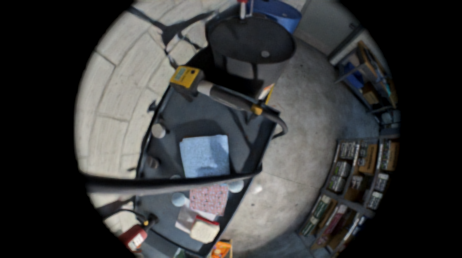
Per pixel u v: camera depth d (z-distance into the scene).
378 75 0.666
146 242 0.363
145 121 0.502
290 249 1.127
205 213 0.501
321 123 1.428
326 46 1.411
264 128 0.567
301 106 1.450
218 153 0.524
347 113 1.473
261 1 0.606
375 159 0.636
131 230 0.241
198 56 0.710
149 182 0.090
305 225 1.114
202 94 0.583
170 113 0.566
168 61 0.472
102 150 0.243
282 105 1.442
